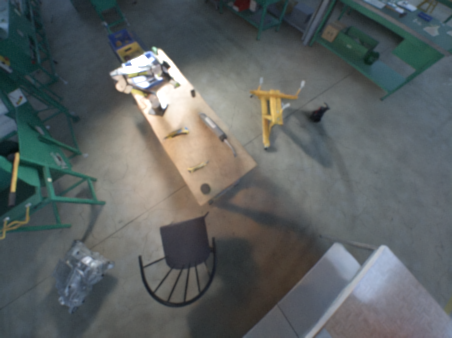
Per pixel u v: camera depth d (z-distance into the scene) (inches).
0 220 40.37
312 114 79.01
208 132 44.16
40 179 53.68
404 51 67.72
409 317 29.83
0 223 40.05
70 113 87.49
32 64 78.03
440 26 61.35
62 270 50.10
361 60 89.71
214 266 34.08
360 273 34.57
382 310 30.72
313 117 78.77
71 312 49.79
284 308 45.95
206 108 47.30
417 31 59.25
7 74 51.69
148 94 39.72
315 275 48.94
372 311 30.79
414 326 29.14
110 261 54.94
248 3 109.82
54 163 52.92
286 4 94.91
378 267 33.89
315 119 80.83
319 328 30.35
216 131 41.85
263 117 80.01
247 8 112.87
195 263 43.47
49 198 43.96
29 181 42.18
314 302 46.16
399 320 29.79
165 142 43.36
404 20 62.39
